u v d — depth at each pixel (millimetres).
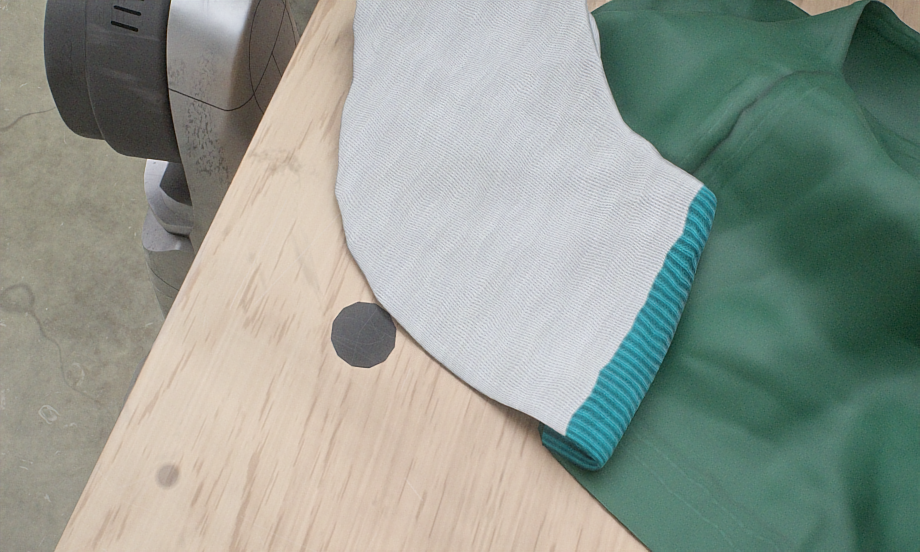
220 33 662
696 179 386
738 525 360
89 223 1485
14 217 1482
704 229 383
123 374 1391
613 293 382
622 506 361
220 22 663
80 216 1489
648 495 364
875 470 356
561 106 409
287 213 404
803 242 384
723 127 394
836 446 371
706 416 373
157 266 764
